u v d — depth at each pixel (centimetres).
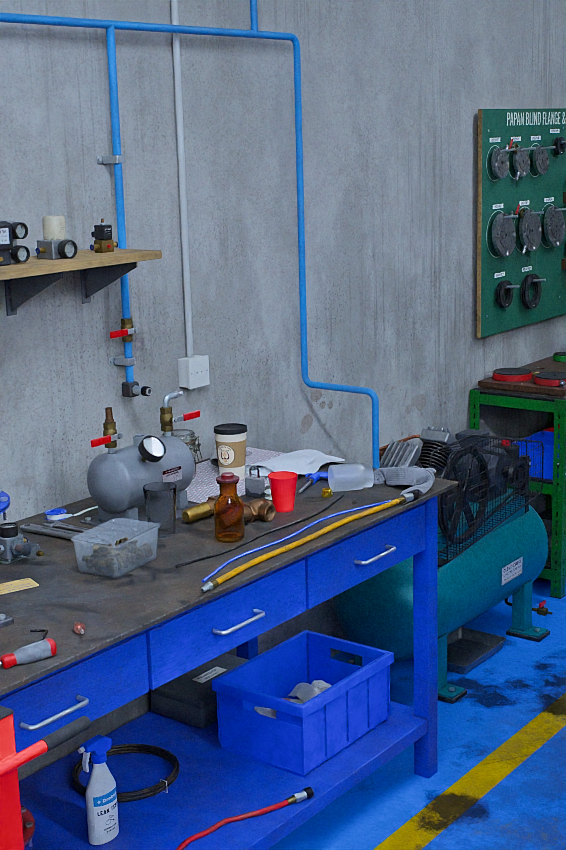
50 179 316.3
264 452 380.0
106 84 327.5
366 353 438.2
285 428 406.2
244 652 392.1
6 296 308.9
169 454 316.5
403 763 367.6
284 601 293.3
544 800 345.3
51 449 327.2
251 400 390.6
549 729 385.6
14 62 303.1
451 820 336.6
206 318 369.4
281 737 326.2
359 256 427.9
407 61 437.2
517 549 439.3
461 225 479.4
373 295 437.5
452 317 482.1
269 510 314.3
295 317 403.5
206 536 302.5
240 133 371.8
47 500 328.1
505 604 487.4
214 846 294.3
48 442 326.1
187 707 353.8
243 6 366.2
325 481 347.1
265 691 353.3
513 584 440.5
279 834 302.9
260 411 394.8
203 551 291.7
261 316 389.7
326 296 415.5
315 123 399.9
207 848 293.6
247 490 334.5
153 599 262.4
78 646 239.3
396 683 420.7
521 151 497.6
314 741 326.2
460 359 490.8
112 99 323.1
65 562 286.8
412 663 436.1
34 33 306.9
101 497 306.8
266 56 377.0
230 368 380.7
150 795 316.5
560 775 358.3
